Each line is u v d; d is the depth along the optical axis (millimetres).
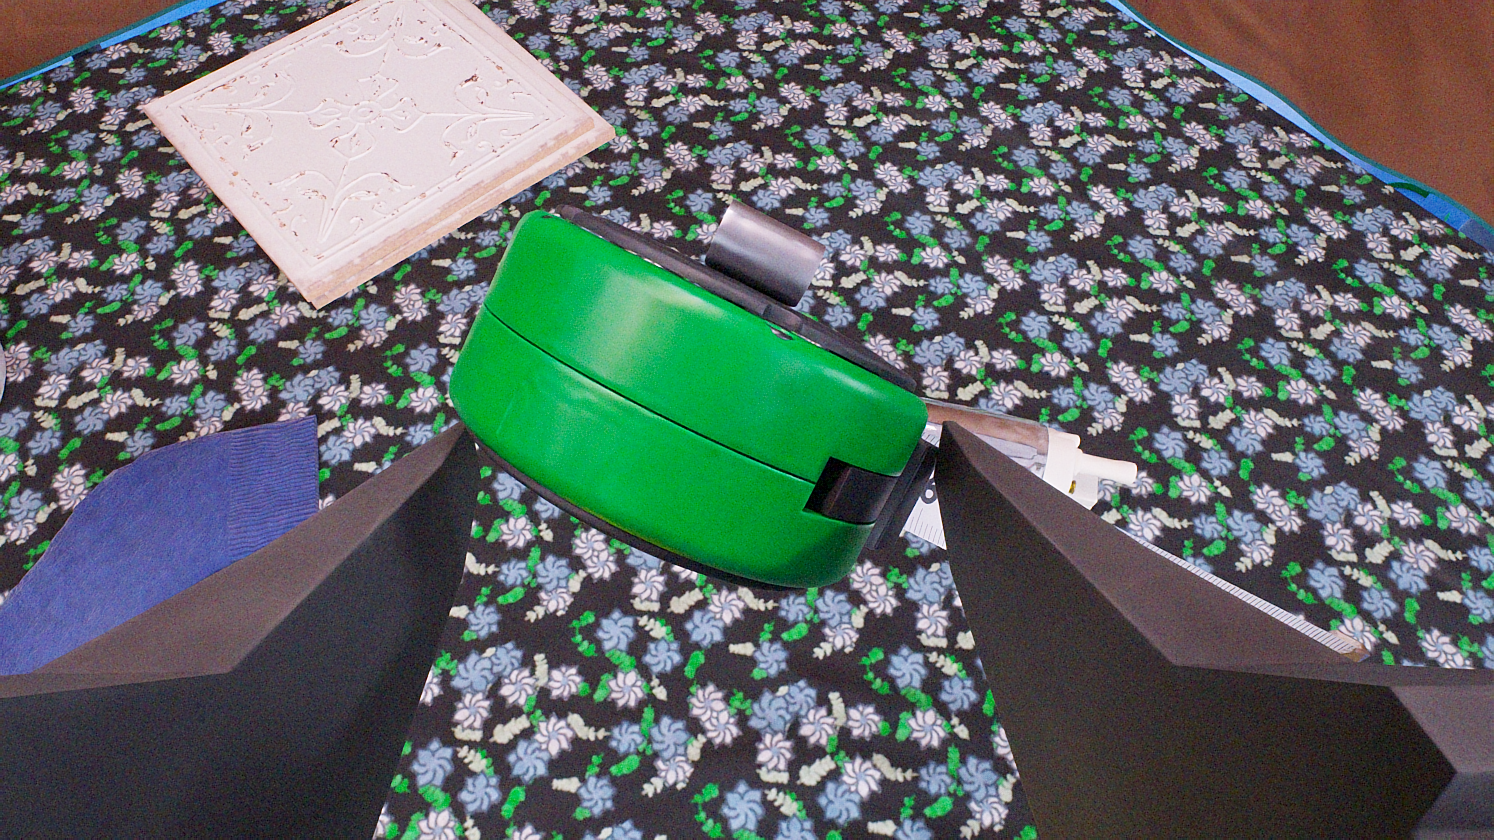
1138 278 507
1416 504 436
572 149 531
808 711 384
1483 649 400
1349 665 71
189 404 458
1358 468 446
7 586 408
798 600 409
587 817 362
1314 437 455
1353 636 402
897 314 492
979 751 376
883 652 397
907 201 535
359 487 103
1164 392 468
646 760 373
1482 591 414
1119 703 83
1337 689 57
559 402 95
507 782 368
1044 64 600
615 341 93
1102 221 529
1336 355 481
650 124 566
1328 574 417
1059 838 96
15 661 385
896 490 122
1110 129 569
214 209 527
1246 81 1658
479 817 361
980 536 111
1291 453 450
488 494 434
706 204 532
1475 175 520
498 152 517
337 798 91
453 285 499
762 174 545
